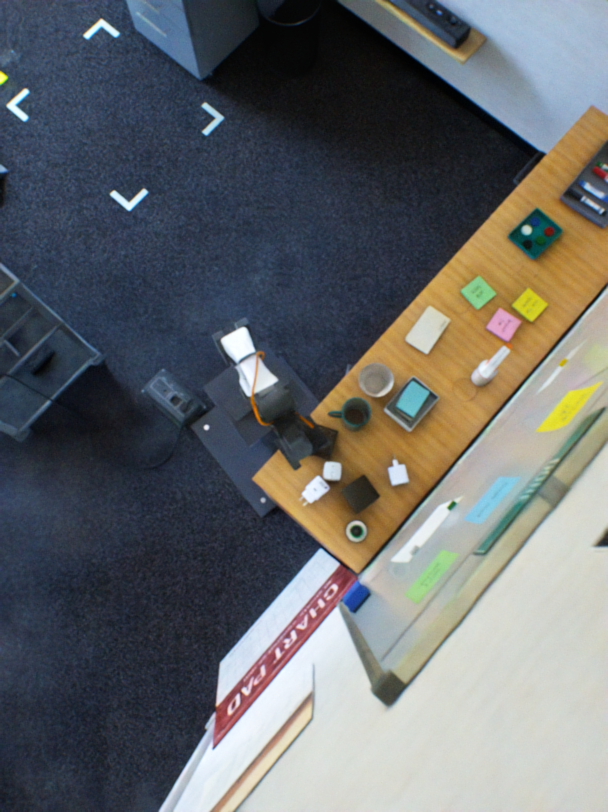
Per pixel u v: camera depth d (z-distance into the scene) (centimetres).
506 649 43.5
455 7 253.6
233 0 270.7
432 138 289.9
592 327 132.9
